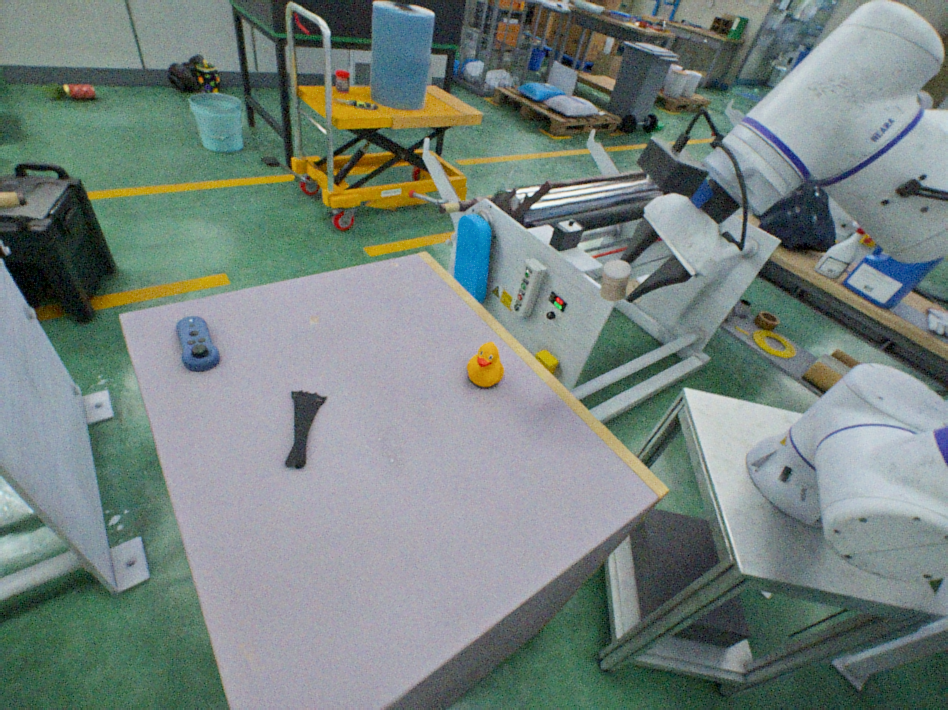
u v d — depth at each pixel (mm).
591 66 7726
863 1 6914
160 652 1110
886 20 422
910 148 447
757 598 1474
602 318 1365
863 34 433
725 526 859
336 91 2548
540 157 4171
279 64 2683
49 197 1661
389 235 2713
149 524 1316
